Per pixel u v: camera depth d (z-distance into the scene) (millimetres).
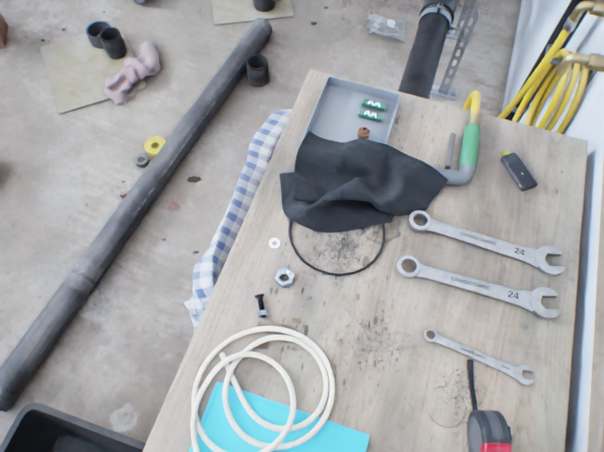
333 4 2420
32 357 1537
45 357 1611
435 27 1806
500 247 902
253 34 2188
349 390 790
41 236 1811
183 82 2168
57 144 2002
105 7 2377
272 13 2376
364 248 906
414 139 1023
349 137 1018
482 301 863
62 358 1610
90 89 2134
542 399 789
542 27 1844
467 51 2290
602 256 498
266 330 824
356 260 894
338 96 1068
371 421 769
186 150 1939
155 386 1576
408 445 754
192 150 2001
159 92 2139
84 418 1528
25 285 1723
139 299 1708
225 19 2349
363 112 1031
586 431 752
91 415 1532
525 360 817
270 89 2159
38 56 2222
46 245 1795
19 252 1780
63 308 1604
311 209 892
